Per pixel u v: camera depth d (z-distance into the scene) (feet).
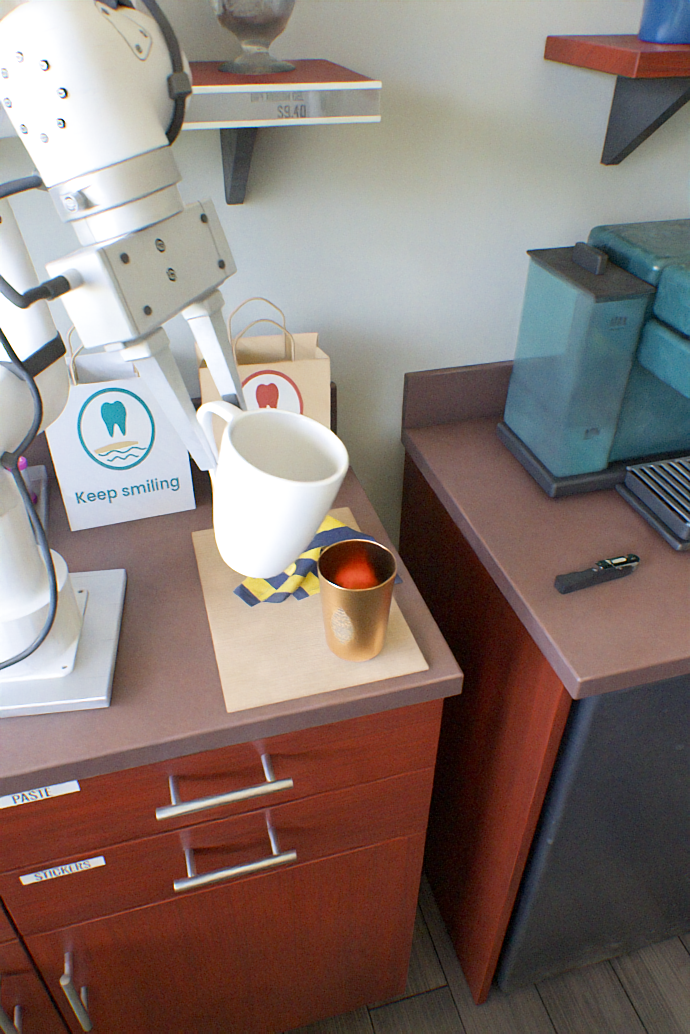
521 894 3.803
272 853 2.990
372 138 3.096
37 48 1.293
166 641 2.686
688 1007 4.429
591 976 4.559
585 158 3.396
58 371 2.330
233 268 1.746
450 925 4.675
